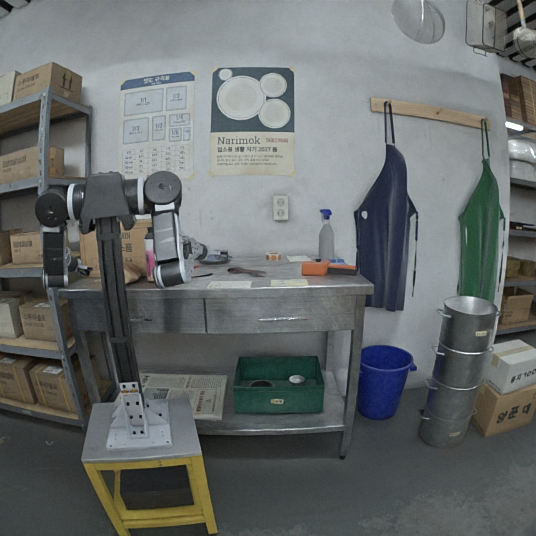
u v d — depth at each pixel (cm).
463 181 166.6
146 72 152.1
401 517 98.8
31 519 84.1
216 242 173.2
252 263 159.2
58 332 133.1
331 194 168.5
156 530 96.1
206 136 161.3
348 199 169.1
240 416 143.3
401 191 155.5
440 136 161.1
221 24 146.7
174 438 91.8
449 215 170.9
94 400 130.4
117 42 146.7
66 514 93.5
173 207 82.8
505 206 169.5
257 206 169.5
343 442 135.8
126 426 88.2
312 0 143.2
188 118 158.8
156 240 80.7
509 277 238.4
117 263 84.0
